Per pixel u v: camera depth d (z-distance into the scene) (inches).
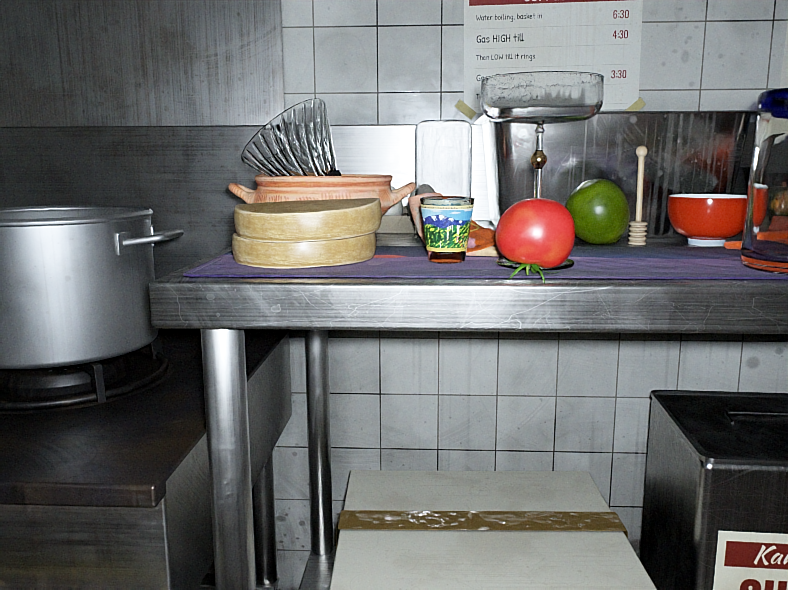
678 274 23.23
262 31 43.61
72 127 44.15
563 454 48.06
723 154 32.60
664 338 46.12
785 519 30.84
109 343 32.85
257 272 24.02
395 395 47.88
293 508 49.94
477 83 43.59
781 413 35.69
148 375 35.09
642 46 42.70
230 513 25.41
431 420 48.09
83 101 45.04
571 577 30.96
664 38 42.54
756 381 46.35
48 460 26.27
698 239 31.24
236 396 24.73
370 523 35.43
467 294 22.30
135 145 44.15
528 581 30.69
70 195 44.99
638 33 42.53
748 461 30.46
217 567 26.06
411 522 35.51
